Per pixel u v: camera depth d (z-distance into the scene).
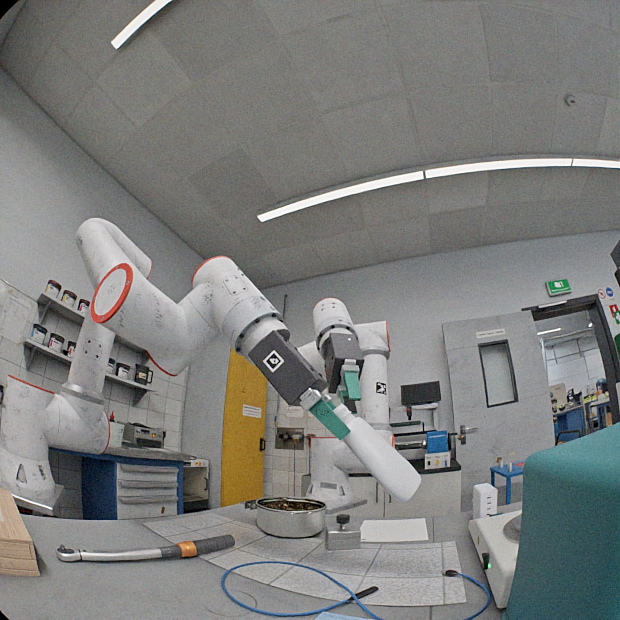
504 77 0.973
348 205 2.280
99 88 0.934
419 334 2.548
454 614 0.123
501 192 1.924
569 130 1.118
